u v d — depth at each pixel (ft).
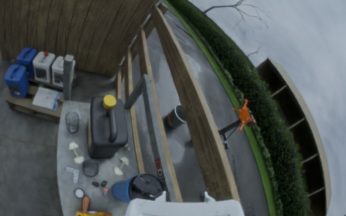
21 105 2.041
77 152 1.482
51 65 2.782
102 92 4.986
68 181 1.178
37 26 2.003
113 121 1.197
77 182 1.260
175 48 1.912
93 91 4.714
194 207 0.590
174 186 1.609
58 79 3.082
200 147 1.334
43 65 2.430
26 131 2.193
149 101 1.716
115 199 1.469
